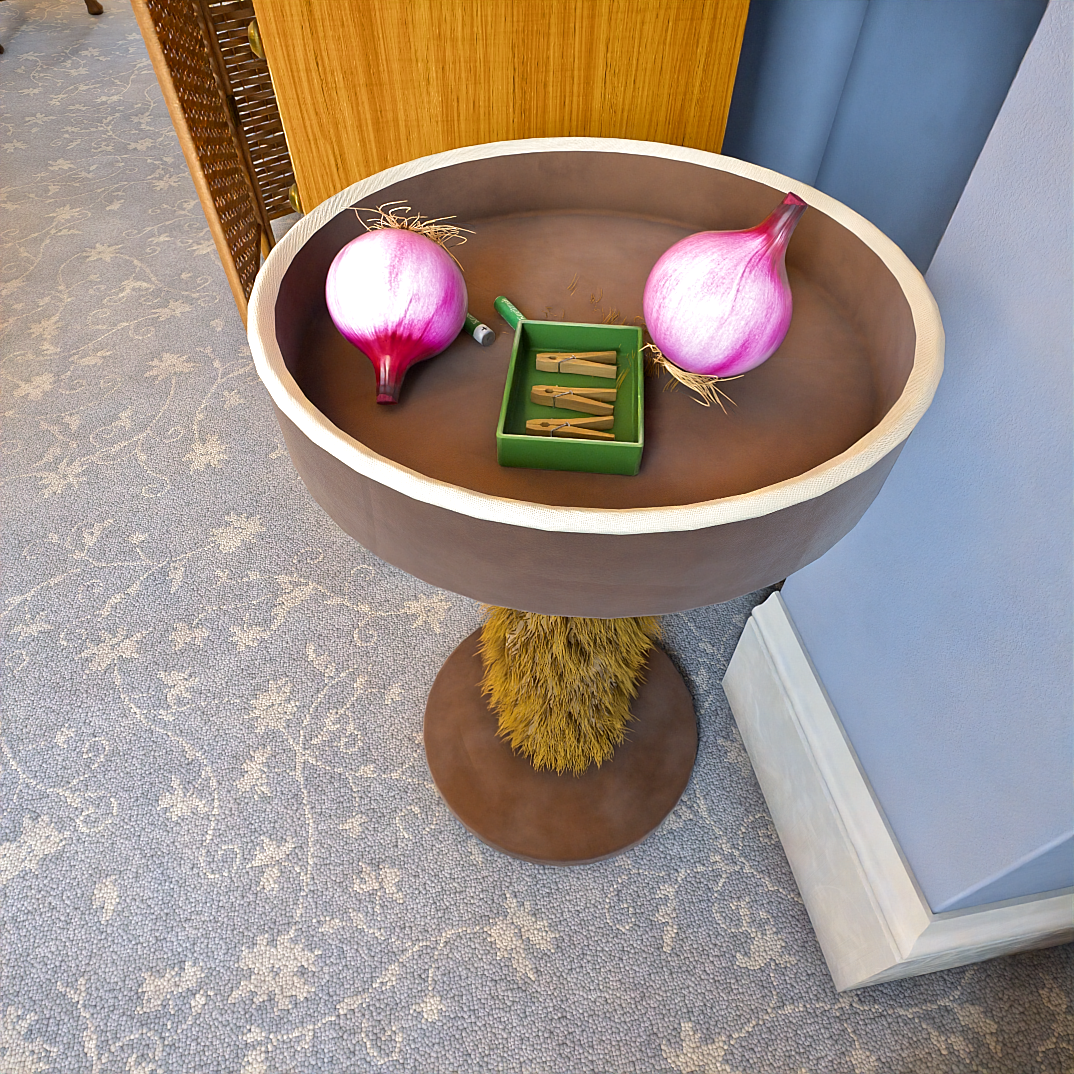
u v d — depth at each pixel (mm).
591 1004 675
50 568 998
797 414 411
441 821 782
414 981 686
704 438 398
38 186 1738
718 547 311
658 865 755
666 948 706
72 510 1067
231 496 1089
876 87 984
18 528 1044
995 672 456
